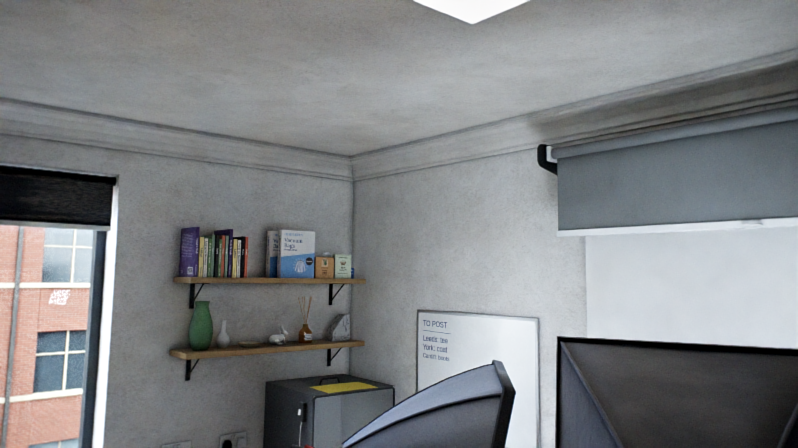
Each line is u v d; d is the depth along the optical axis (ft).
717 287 6.986
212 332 10.227
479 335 9.884
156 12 5.767
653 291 7.547
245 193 11.304
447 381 5.937
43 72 7.562
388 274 11.791
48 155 9.312
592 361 4.178
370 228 12.323
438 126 9.877
